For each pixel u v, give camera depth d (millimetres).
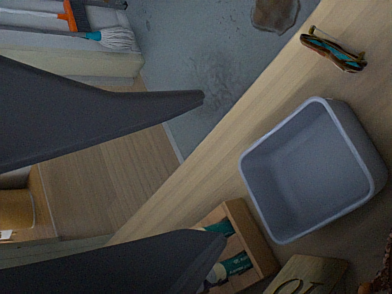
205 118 1695
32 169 3482
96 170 2427
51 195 3039
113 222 2201
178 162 1796
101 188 2354
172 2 1990
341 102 255
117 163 2227
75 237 2612
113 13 2304
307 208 268
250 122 329
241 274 282
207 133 1672
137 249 78
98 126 55
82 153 2614
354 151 217
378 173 215
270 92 318
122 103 61
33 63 1762
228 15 1670
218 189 346
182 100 76
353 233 241
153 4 2122
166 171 1858
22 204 3330
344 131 226
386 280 206
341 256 243
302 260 259
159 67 2007
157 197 416
